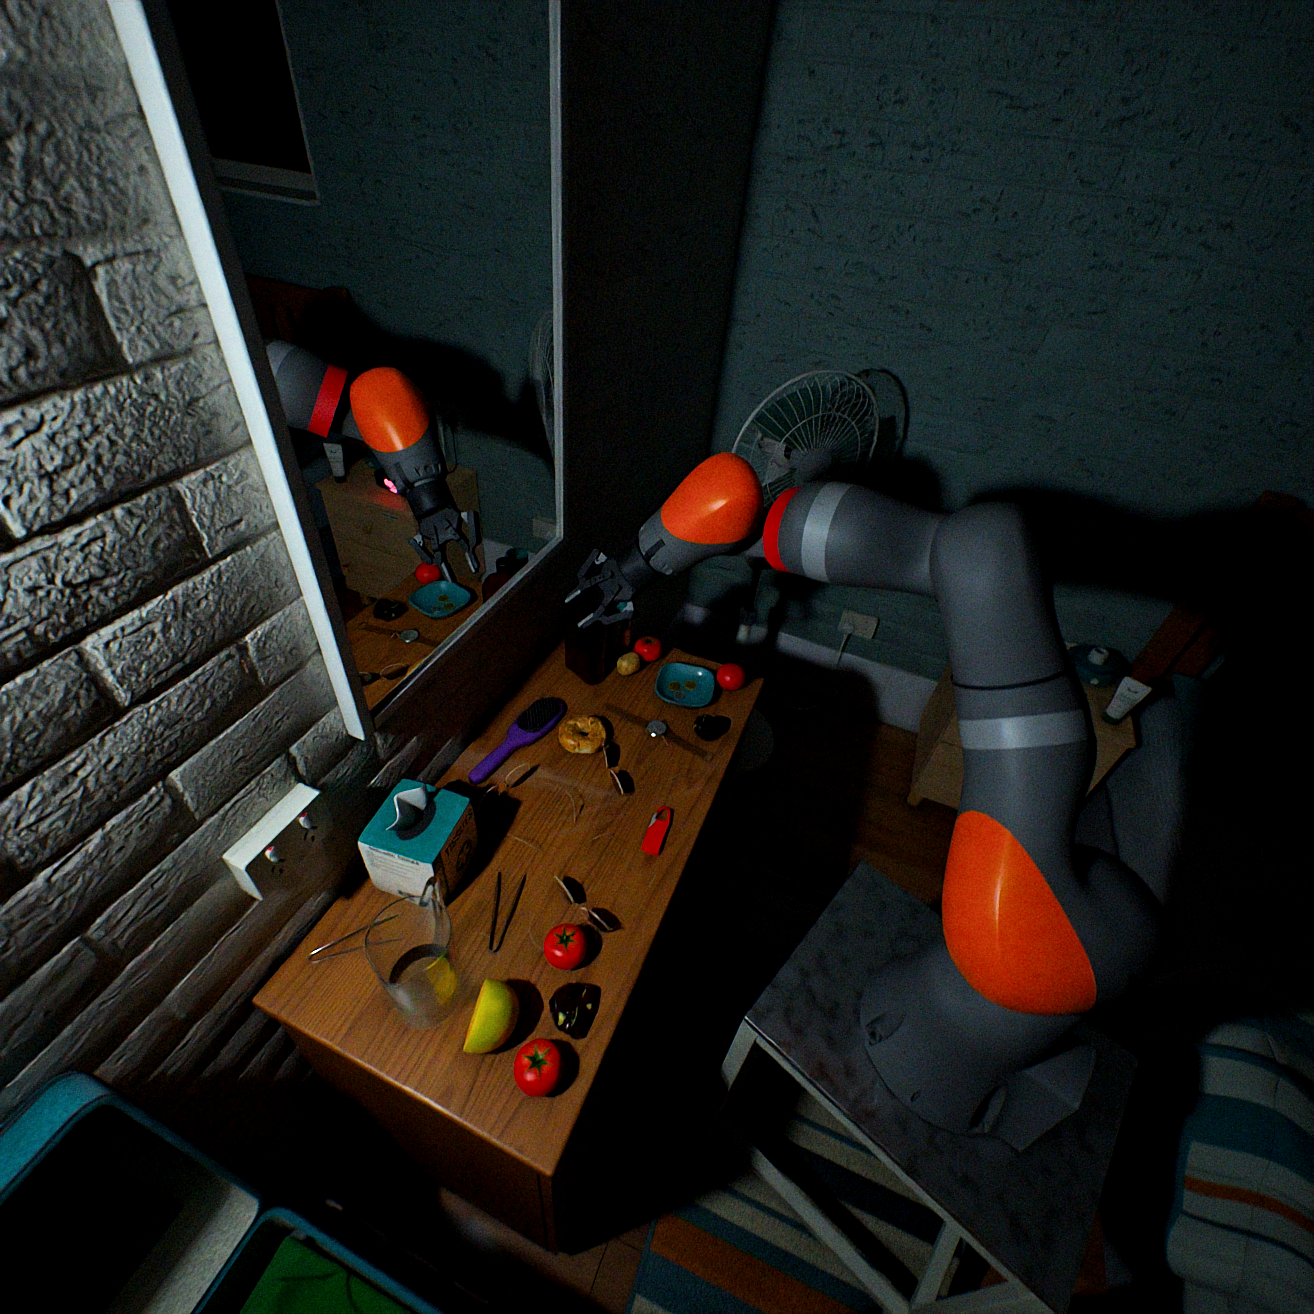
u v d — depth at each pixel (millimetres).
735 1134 1274
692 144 1282
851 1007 1002
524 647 1297
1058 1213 833
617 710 1263
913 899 1146
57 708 522
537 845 1034
